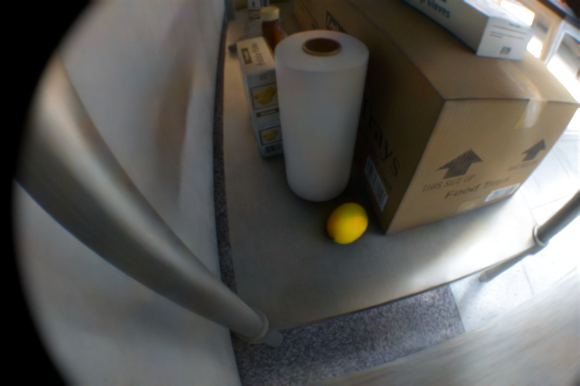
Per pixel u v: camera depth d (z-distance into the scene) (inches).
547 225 18.35
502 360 6.31
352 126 15.47
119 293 9.61
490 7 10.79
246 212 20.25
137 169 13.86
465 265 18.77
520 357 5.52
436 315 28.23
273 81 16.78
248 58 16.76
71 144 2.40
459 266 18.73
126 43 11.53
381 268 18.59
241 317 11.72
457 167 14.21
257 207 20.49
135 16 11.99
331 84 12.08
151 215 4.85
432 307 28.69
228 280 29.44
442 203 17.84
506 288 29.60
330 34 13.38
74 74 6.89
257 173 21.95
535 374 3.65
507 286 29.72
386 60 12.93
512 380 4.15
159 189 17.05
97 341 6.81
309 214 20.37
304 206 20.67
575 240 33.02
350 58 12.08
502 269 25.40
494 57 12.19
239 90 27.15
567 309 7.36
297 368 25.24
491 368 6.09
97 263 8.46
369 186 20.55
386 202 18.07
